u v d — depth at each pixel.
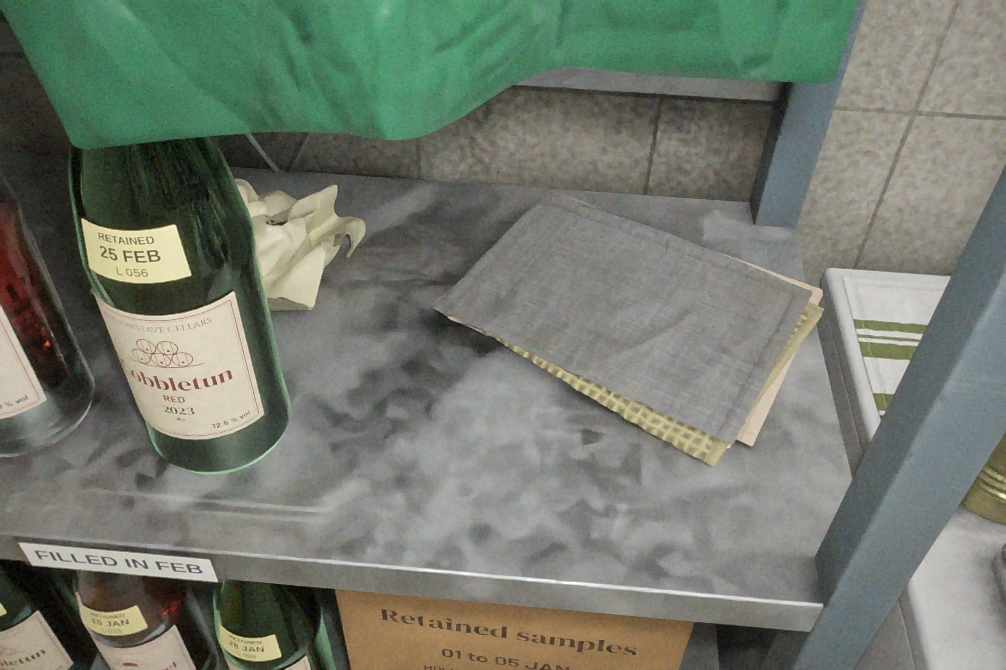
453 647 0.746
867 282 0.768
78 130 0.306
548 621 0.694
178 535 0.524
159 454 0.565
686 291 0.663
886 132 0.736
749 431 0.581
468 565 0.514
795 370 0.628
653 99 0.734
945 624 0.546
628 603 0.516
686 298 0.657
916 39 0.680
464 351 0.634
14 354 0.513
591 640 0.706
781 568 0.517
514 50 0.282
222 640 0.726
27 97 0.785
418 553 0.519
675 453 0.574
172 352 0.476
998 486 0.585
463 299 0.652
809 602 0.502
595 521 0.537
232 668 0.755
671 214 0.753
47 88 0.297
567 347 0.620
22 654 0.789
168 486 0.548
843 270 0.780
